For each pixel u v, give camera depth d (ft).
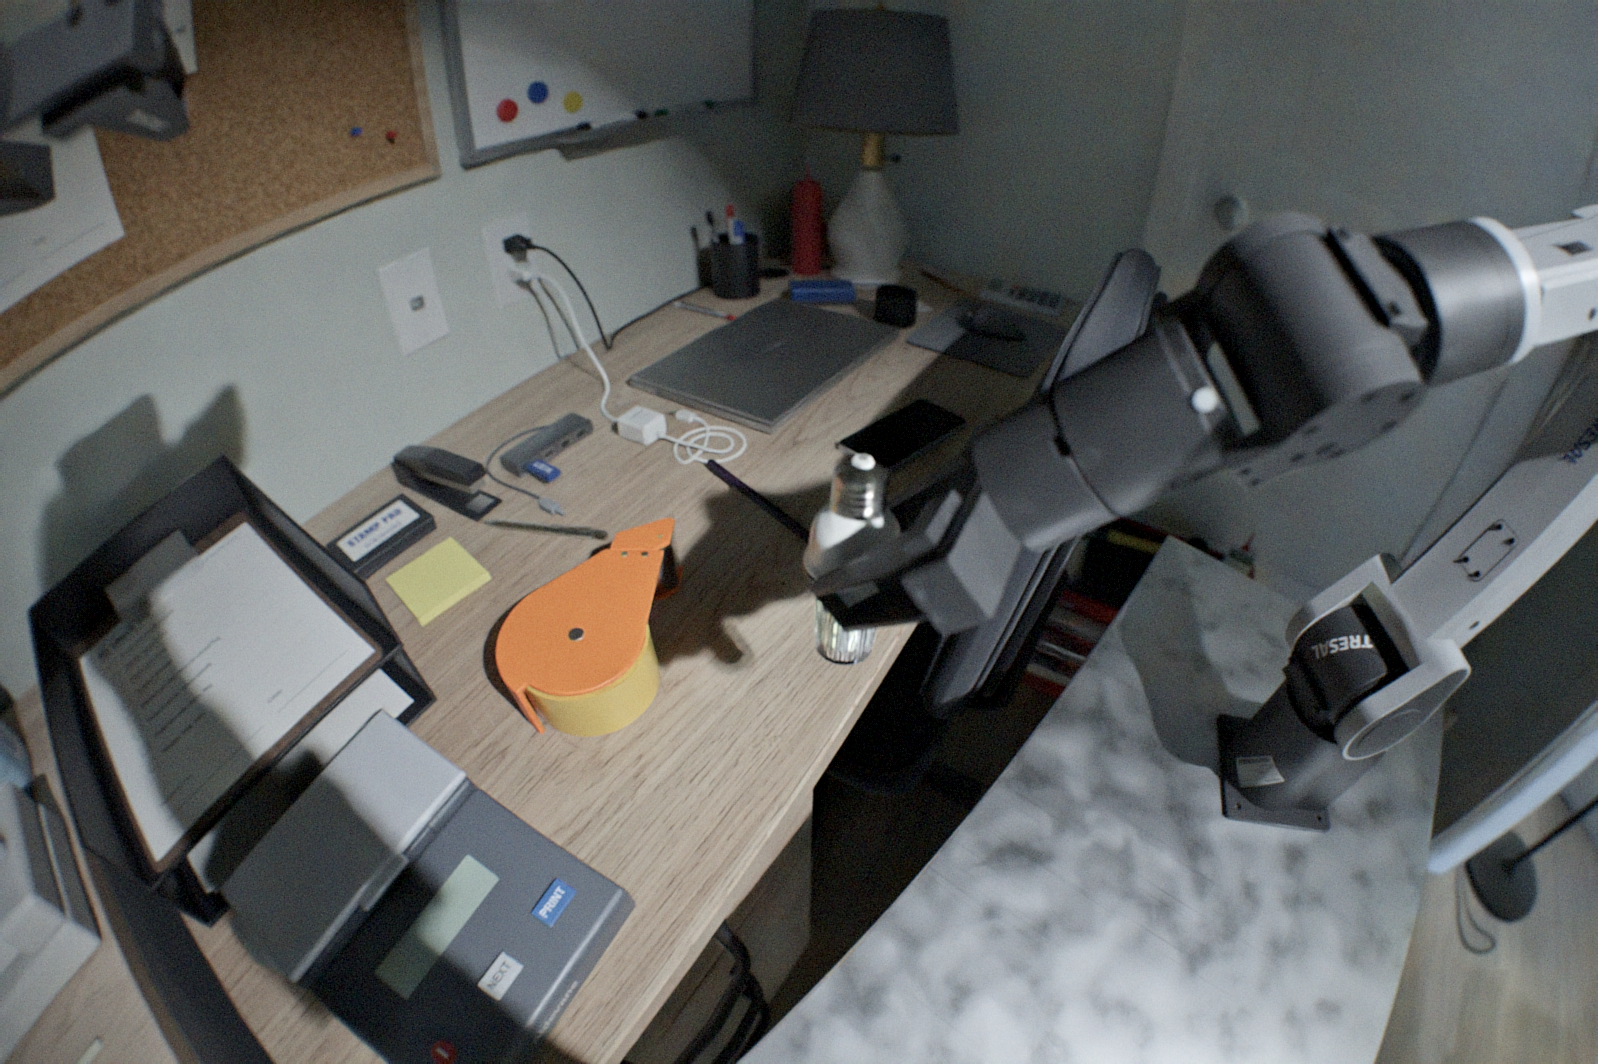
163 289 1.254
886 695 2.621
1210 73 2.525
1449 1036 2.166
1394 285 0.498
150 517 1.345
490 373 2.590
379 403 2.149
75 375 1.074
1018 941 1.059
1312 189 2.760
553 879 1.047
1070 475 0.721
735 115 3.261
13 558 0.990
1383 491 3.471
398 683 1.463
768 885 1.714
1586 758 2.022
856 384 2.675
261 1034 0.774
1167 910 1.081
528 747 1.378
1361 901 1.026
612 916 1.037
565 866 1.070
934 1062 0.893
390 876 0.926
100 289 1.047
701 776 1.355
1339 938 0.974
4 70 0.165
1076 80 2.944
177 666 1.158
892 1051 0.910
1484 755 2.821
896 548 0.844
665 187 3.060
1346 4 2.028
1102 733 1.410
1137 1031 0.905
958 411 2.536
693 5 2.560
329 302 1.807
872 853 3.535
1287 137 2.683
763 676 1.566
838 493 0.957
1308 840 1.159
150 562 1.337
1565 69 1.413
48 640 1.031
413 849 0.997
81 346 1.066
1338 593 1.059
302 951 0.780
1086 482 0.722
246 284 1.506
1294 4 2.187
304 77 1.329
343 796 1.021
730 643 1.639
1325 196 2.739
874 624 0.883
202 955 0.979
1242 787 1.246
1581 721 2.001
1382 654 0.949
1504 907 2.650
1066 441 0.729
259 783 1.176
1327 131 2.525
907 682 2.677
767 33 3.149
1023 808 1.273
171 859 0.815
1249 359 0.586
